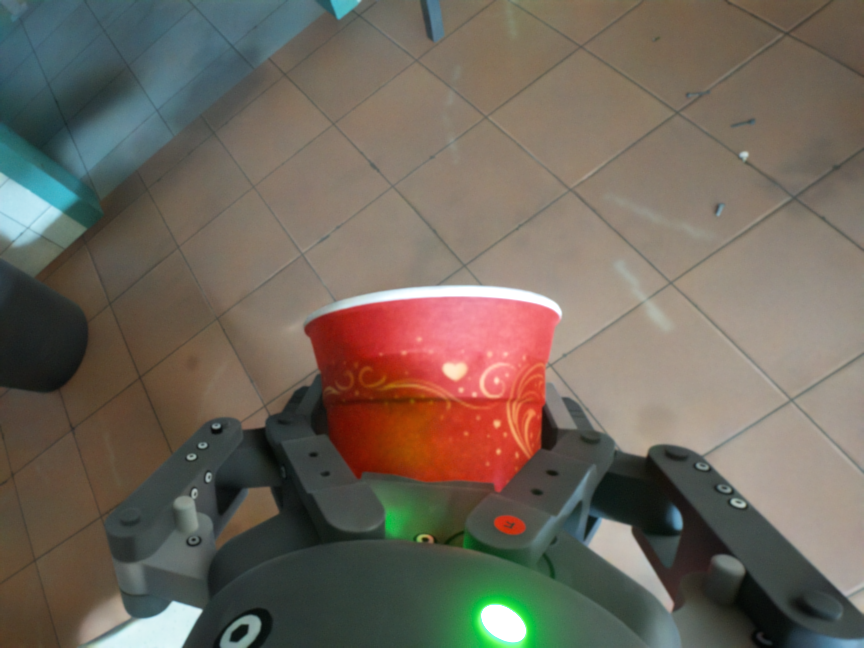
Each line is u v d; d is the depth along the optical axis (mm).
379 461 132
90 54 1801
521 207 953
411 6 1205
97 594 1145
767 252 743
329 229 1135
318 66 1284
